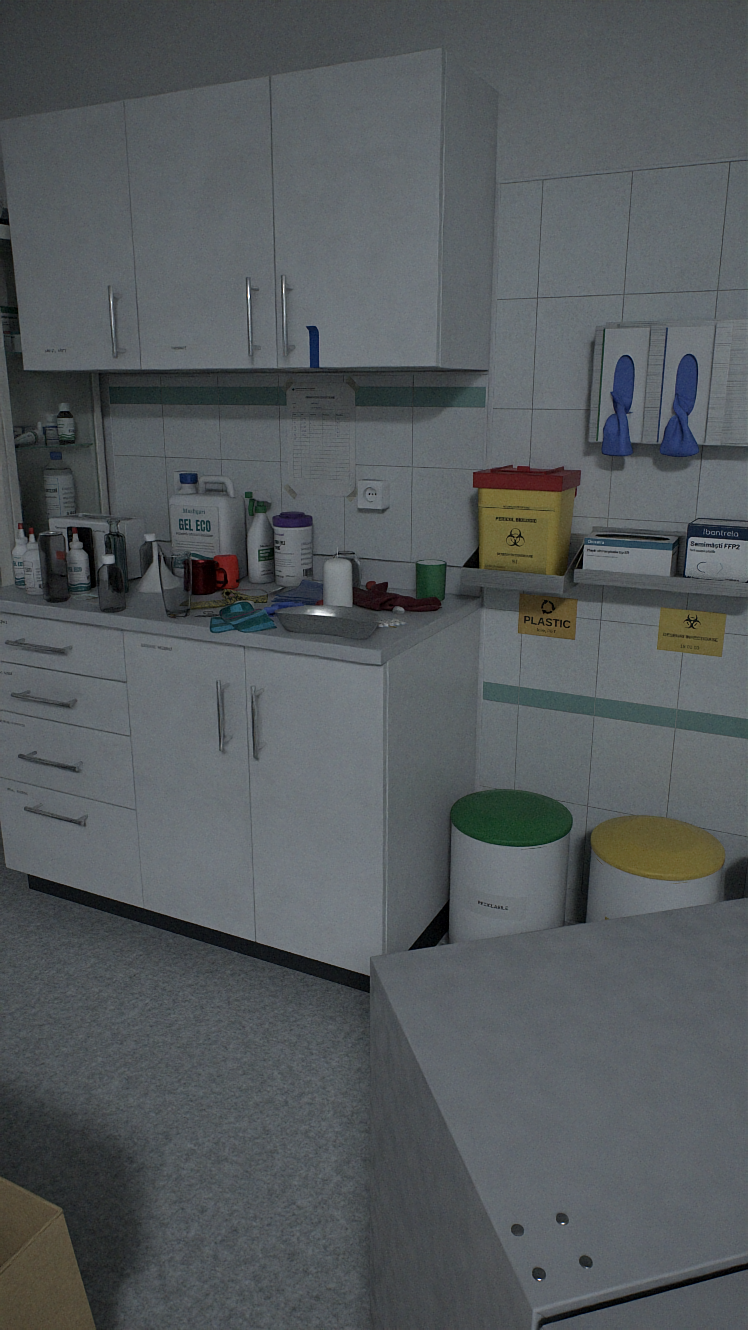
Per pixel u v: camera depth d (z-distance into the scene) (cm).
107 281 232.7
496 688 248.9
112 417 282.9
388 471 247.1
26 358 250.3
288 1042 212.1
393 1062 89.7
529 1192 68.0
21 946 248.4
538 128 210.7
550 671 241.0
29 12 261.4
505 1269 63.6
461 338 211.0
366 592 242.0
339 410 248.7
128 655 227.2
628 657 231.0
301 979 234.8
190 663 219.2
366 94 192.9
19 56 266.5
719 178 196.8
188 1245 161.7
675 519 217.9
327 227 203.8
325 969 233.7
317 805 213.1
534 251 216.9
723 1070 80.2
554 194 211.9
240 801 223.0
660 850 207.6
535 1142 72.5
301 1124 188.4
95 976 235.8
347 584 220.8
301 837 217.5
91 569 251.6
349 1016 220.9
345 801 209.3
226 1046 210.7
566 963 95.2
